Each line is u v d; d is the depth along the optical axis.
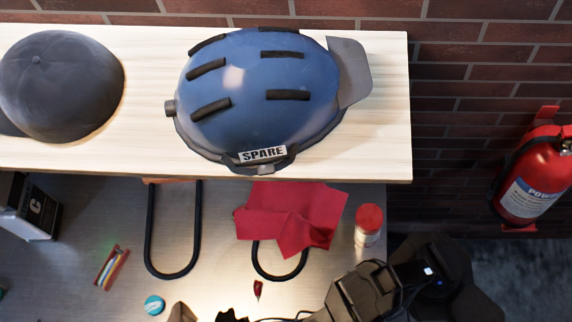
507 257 2.255
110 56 0.966
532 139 1.202
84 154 0.902
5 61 0.870
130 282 1.372
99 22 1.041
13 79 0.854
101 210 1.471
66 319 1.318
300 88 0.855
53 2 0.992
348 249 1.427
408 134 0.930
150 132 0.926
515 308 2.147
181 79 0.887
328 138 0.925
